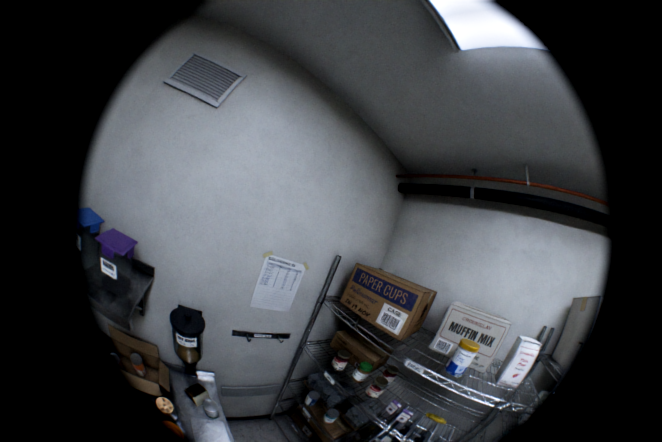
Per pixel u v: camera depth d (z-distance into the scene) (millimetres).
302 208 728
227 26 212
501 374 216
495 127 443
